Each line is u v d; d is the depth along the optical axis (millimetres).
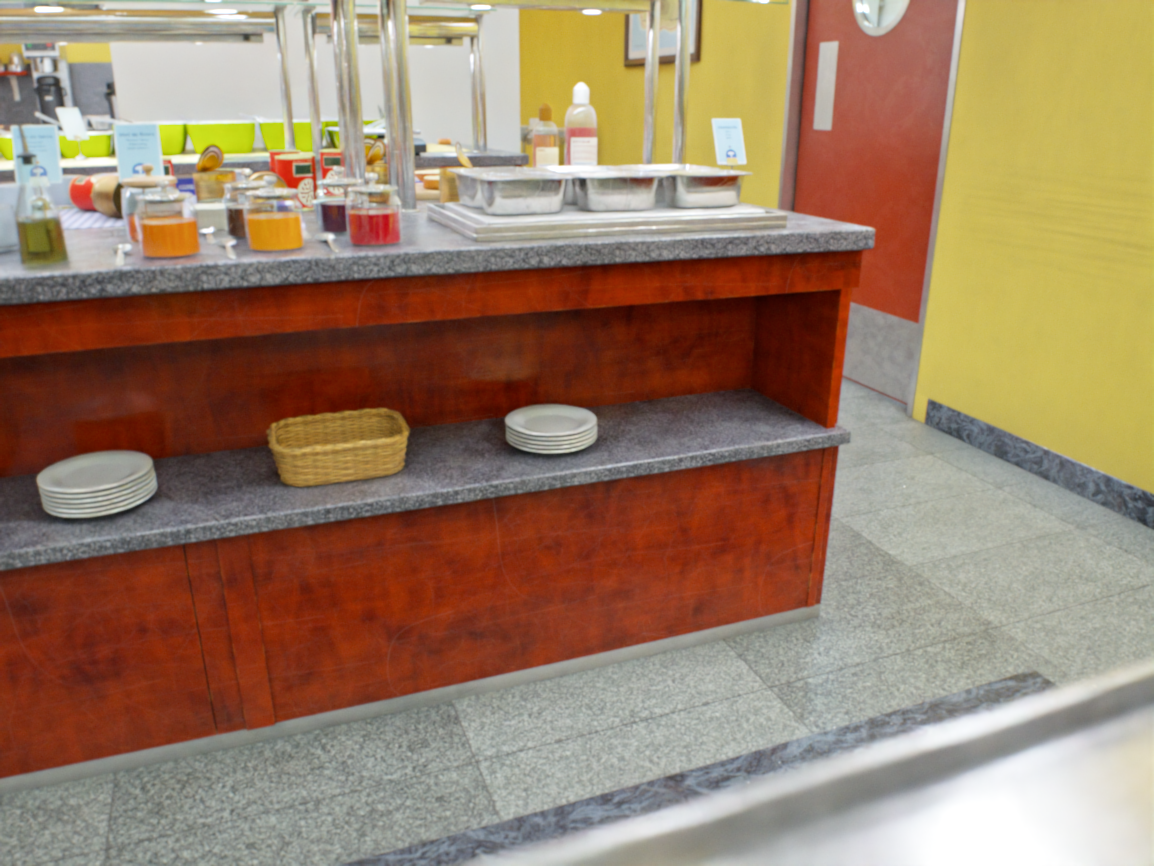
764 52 3890
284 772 1529
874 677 1798
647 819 253
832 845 267
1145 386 2406
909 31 3138
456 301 1461
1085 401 2594
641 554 1771
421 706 1703
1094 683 312
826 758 1572
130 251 1379
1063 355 2647
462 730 1641
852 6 3400
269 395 1696
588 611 1770
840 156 3590
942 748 287
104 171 2985
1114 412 2507
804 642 1917
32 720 1433
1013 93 2690
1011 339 2826
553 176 1622
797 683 1780
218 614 1492
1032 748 304
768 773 1537
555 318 1859
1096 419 2566
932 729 1644
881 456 2940
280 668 1567
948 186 2993
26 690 1414
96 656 1438
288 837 1390
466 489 1551
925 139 3139
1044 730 306
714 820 258
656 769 1547
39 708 1431
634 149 5237
